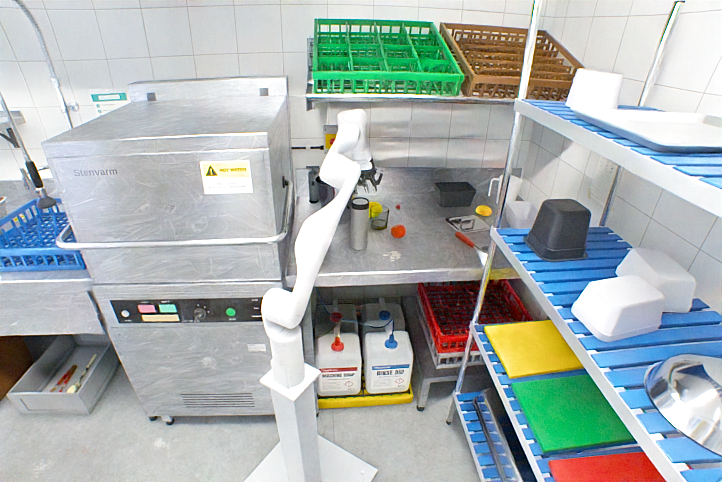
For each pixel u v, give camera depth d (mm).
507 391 1221
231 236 1262
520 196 2098
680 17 1045
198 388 1612
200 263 1304
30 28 1505
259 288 1362
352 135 1231
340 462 1662
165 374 1555
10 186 1820
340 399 1909
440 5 1607
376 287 2360
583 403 1150
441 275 1450
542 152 1848
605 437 1045
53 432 1724
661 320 885
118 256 1263
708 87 973
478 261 1497
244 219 1236
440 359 1875
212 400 1659
